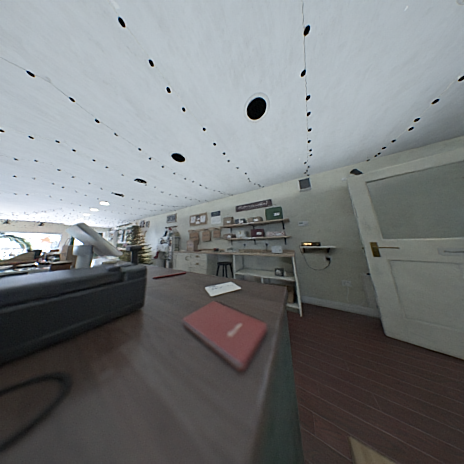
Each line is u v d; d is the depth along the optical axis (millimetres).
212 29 518
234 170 1541
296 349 873
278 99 780
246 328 192
